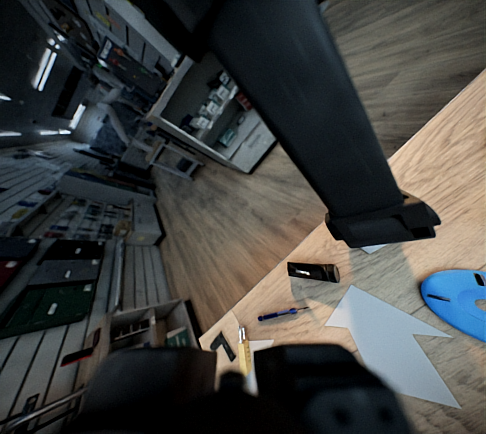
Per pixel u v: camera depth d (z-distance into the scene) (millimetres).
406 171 235
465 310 158
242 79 88
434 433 147
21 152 3025
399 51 973
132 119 5907
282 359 61
